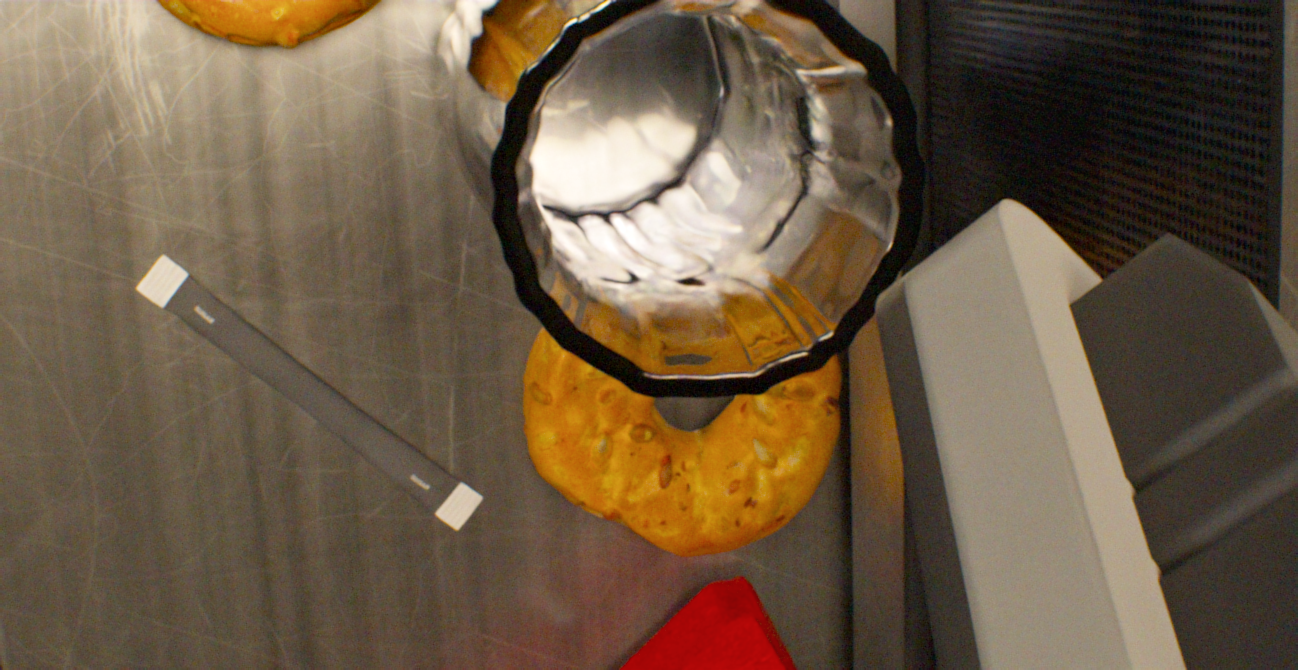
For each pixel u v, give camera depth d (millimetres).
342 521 474
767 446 460
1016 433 59
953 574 57
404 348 466
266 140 449
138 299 453
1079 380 62
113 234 449
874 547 445
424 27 449
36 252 447
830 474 491
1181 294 63
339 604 479
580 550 485
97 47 438
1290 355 58
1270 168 216
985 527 57
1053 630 52
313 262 458
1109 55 281
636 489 454
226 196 451
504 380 472
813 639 501
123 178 446
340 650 482
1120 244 283
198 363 459
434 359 468
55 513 462
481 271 465
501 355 470
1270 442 55
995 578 55
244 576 474
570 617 489
